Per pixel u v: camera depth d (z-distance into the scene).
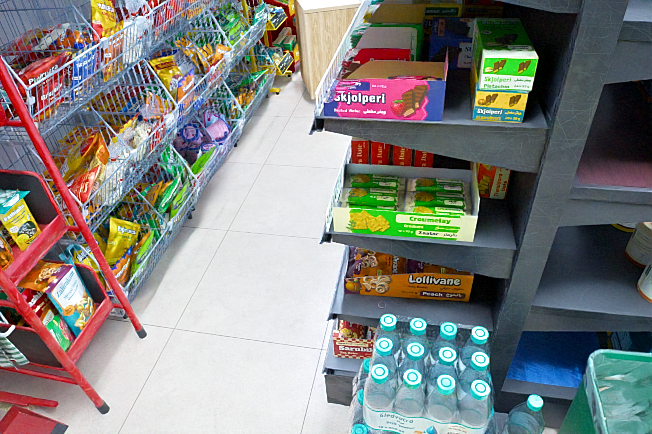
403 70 0.892
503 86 0.795
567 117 0.772
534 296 1.113
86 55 1.437
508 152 0.859
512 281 1.033
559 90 0.770
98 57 1.585
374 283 1.264
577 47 0.699
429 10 1.137
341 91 0.886
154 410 1.553
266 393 1.584
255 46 3.458
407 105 0.842
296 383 1.608
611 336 1.412
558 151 0.815
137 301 1.943
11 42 1.653
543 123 0.824
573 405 1.130
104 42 1.477
